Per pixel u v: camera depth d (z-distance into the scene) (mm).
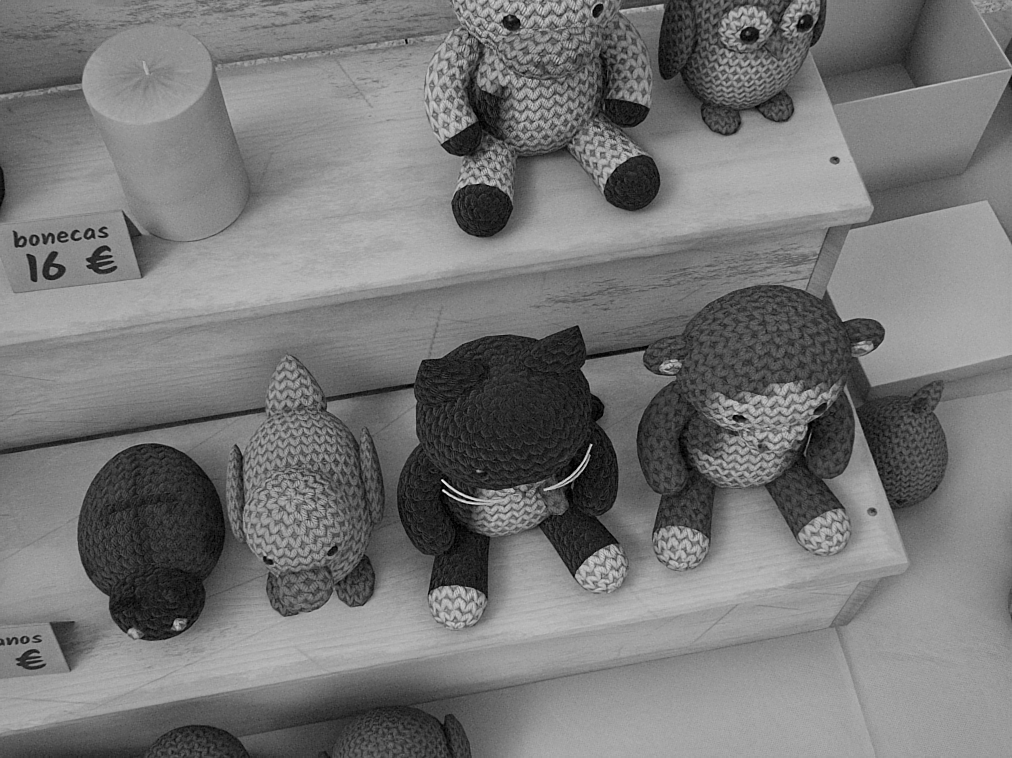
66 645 732
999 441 944
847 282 985
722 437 725
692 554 734
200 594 713
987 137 1087
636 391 816
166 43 652
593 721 842
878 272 990
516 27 621
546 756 830
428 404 639
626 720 842
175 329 714
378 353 777
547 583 752
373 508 718
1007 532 909
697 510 745
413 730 738
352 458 723
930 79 1084
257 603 745
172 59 647
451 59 680
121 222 675
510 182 708
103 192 730
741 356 649
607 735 837
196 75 641
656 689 852
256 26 756
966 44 1015
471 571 726
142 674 724
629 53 695
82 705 715
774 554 761
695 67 723
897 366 948
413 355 787
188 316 692
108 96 634
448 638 735
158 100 633
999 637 871
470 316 760
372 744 728
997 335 962
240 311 697
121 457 739
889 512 775
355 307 729
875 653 865
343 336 753
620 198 707
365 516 718
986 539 906
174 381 761
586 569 728
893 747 834
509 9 616
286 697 779
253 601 746
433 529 712
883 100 950
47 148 746
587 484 725
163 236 711
